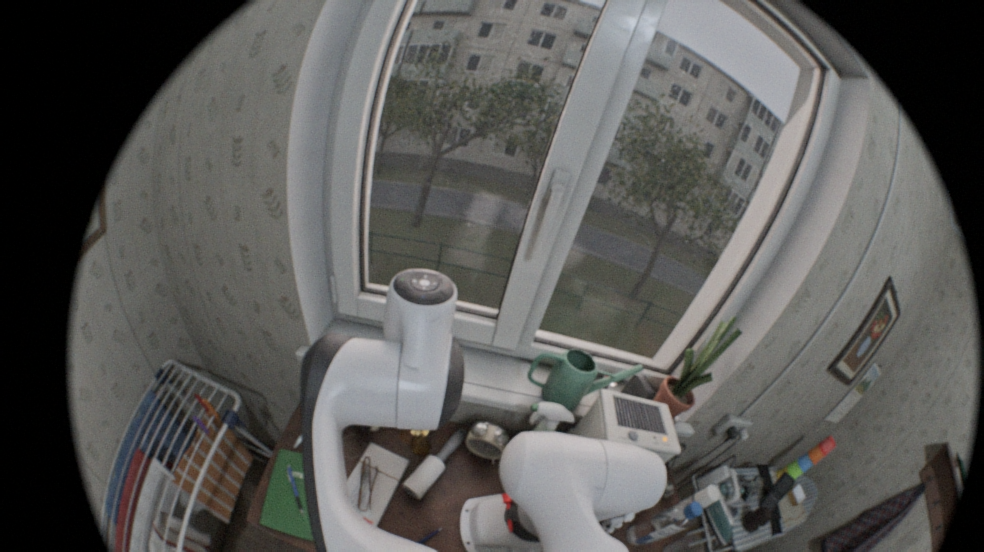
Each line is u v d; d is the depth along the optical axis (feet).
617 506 1.111
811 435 3.155
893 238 0.735
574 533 0.919
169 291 1.320
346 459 1.918
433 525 1.794
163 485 0.789
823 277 1.311
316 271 1.770
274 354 2.043
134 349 0.819
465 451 2.329
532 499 1.034
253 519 1.221
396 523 1.712
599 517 1.233
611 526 2.022
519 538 1.612
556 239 1.791
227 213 1.052
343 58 0.748
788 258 1.515
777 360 1.954
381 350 0.857
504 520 1.678
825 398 2.409
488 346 2.467
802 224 1.318
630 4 0.516
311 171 1.221
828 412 2.678
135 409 0.791
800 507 2.668
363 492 1.752
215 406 2.521
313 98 0.814
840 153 0.680
